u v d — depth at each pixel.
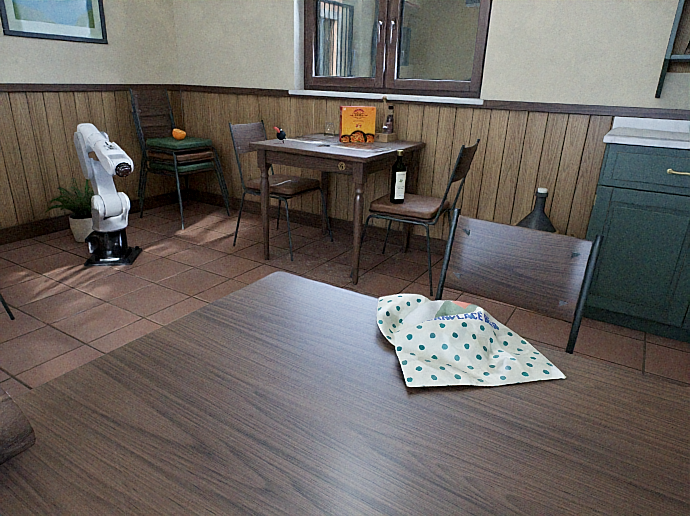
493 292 1.186
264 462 0.504
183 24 3.956
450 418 0.578
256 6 3.531
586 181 2.705
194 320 0.787
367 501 0.461
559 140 2.718
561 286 1.090
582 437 0.553
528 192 2.888
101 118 3.647
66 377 0.632
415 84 3.160
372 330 0.773
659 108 2.417
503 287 1.172
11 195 3.232
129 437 0.532
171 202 4.356
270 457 0.510
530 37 2.646
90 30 3.426
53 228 3.503
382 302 0.809
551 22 2.573
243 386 0.625
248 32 3.635
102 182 2.874
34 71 3.188
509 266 1.162
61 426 0.545
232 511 0.446
